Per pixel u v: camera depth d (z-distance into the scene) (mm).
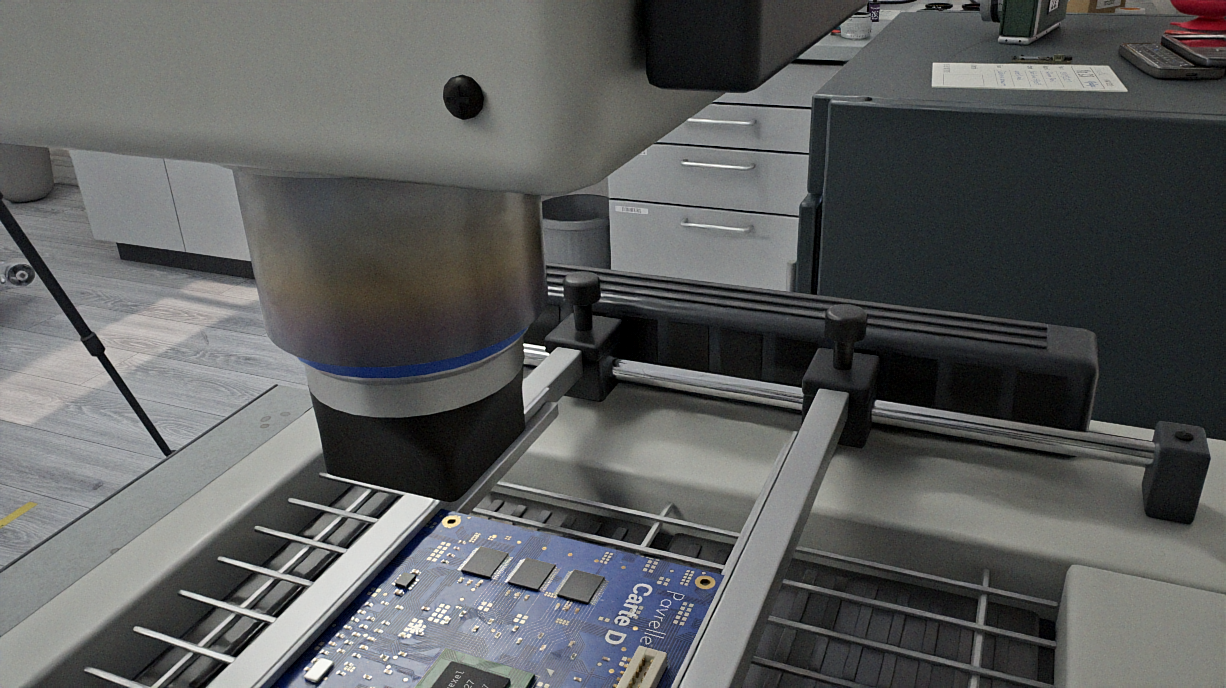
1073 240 756
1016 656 323
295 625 270
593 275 421
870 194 803
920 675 316
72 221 3654
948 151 765
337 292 169
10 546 1863
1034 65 878
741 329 421
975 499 370
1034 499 369
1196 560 335
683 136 2240
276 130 128
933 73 862
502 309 181
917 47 987
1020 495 372
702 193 2281
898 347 397
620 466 400
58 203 3868
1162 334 760
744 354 425
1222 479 377
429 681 253
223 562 366
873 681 316
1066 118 723
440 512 322
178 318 2809
